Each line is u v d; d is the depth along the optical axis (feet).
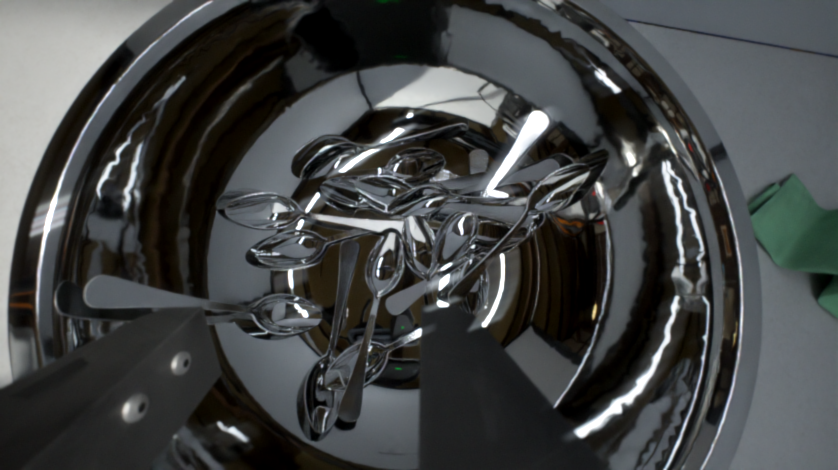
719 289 0.647
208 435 0.657
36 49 0.966
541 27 0.748
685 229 0.709
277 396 0.791
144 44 0.601
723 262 0.647
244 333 0.814
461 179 0.950
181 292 0.735
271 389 0.792
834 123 1.150
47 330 0.523
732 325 0.617
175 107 0.680
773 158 1.108
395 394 0.875
